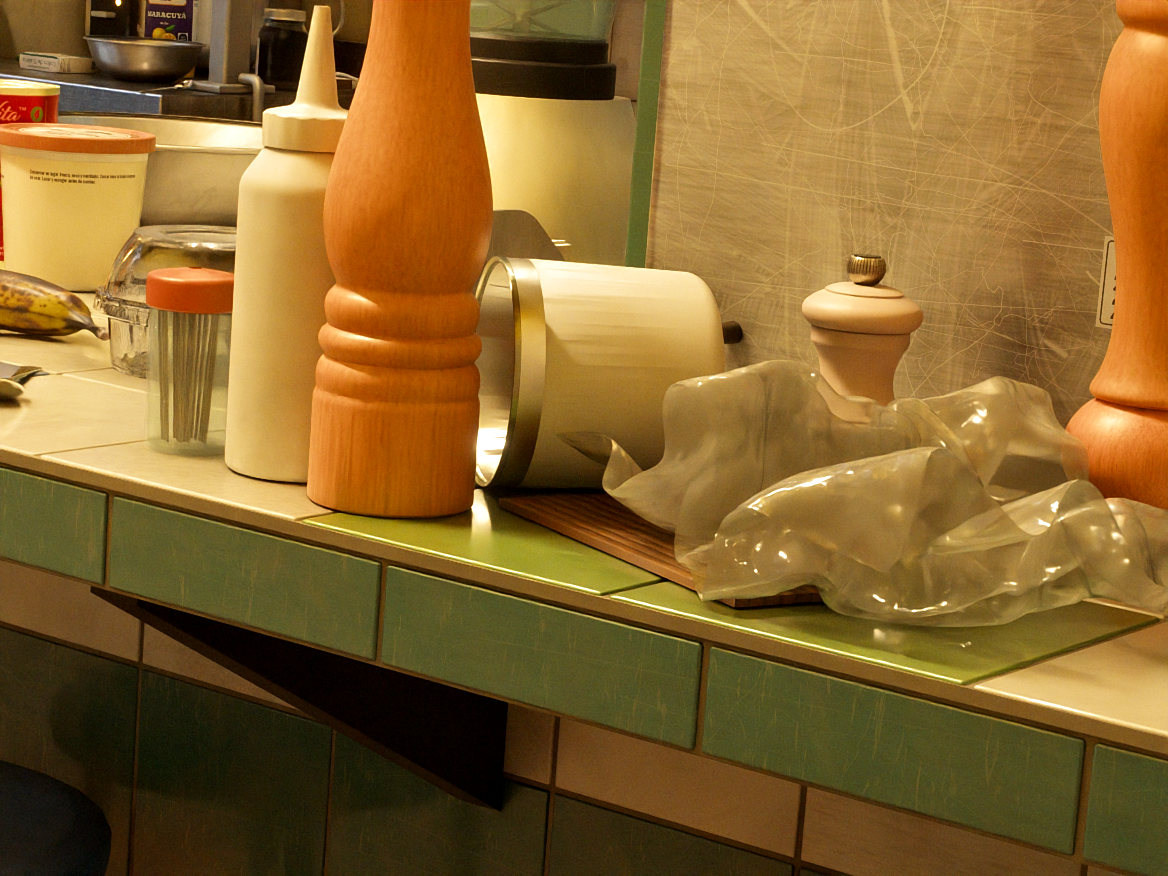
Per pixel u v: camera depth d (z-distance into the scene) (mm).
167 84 3954
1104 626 1037
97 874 1522
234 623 1144
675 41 1373
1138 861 909
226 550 1141
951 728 946
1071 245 1256
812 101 1329
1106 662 985
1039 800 929
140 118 2059
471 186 1119
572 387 1161
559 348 1160
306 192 1160
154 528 1165
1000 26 1267
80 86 3834
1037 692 937
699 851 1413
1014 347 1278
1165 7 1106
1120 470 1133
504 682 1060
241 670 1328
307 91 1175
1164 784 901
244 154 1834
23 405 1316
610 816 1444
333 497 1134
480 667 1067
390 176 1107
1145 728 905
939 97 1289
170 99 3757
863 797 970
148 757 1644
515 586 1053
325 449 1135
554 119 1667
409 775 1523
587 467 1181
